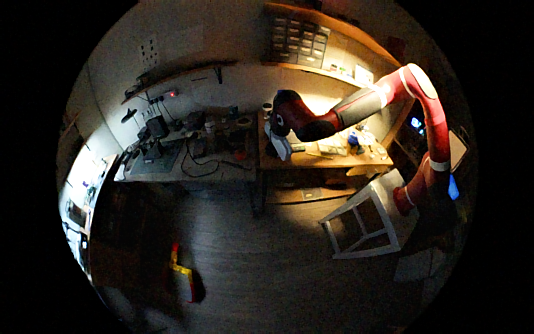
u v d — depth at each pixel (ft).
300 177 4.165
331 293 2.158
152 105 2.017
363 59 1.591
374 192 1.610
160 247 2.638
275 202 3.580
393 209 1.343
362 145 2.440
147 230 2.852
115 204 1.714
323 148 2.189
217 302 1.939
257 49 1.709
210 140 2.278
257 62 1.959
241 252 3.066
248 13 0.969
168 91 2.021
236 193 2.262
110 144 2.041
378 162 2.134
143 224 2.782
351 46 1.400
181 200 3.857
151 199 3.650
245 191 2.220
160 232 2.968
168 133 2.428
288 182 3.664
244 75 2.179
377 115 2.975
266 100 2.753
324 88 2.477
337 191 3.878
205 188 2.037
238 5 0.759
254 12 0.961
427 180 0.616
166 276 1.978
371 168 2.260
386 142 3.765
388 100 0.742
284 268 2.822
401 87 0.507
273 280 2.583
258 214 3.841
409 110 2.123
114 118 1.712
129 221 2.438
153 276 1.846
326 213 3.915
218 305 1.873
